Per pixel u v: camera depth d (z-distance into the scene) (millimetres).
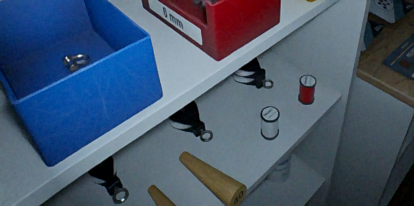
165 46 386
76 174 266
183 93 327
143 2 443
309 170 883
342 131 754
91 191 515
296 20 437
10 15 335
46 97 232
